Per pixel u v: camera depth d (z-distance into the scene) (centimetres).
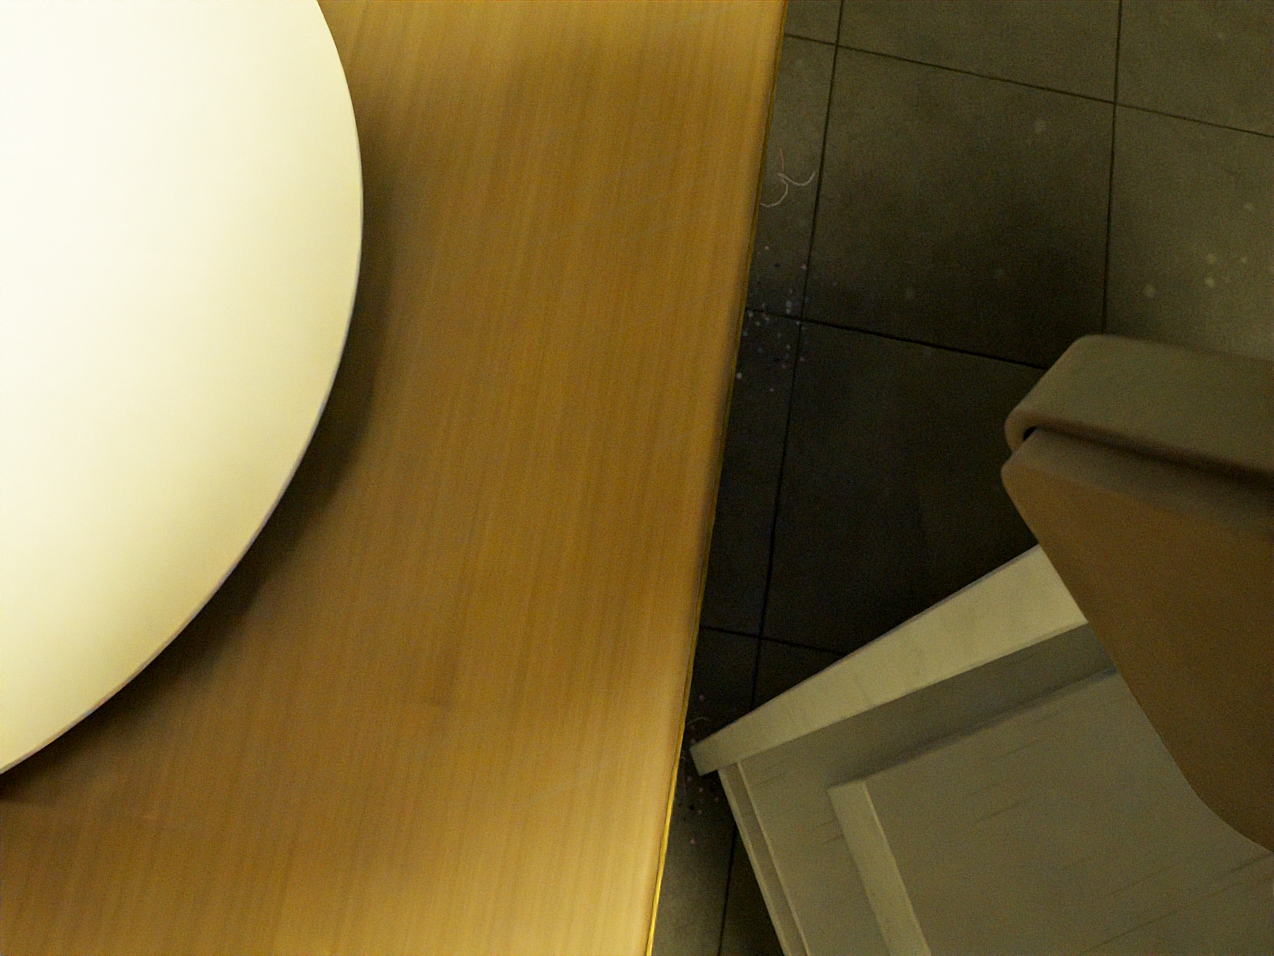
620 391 21.9
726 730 86.7
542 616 20.7
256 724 19.9
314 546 20.7
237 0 22.4
